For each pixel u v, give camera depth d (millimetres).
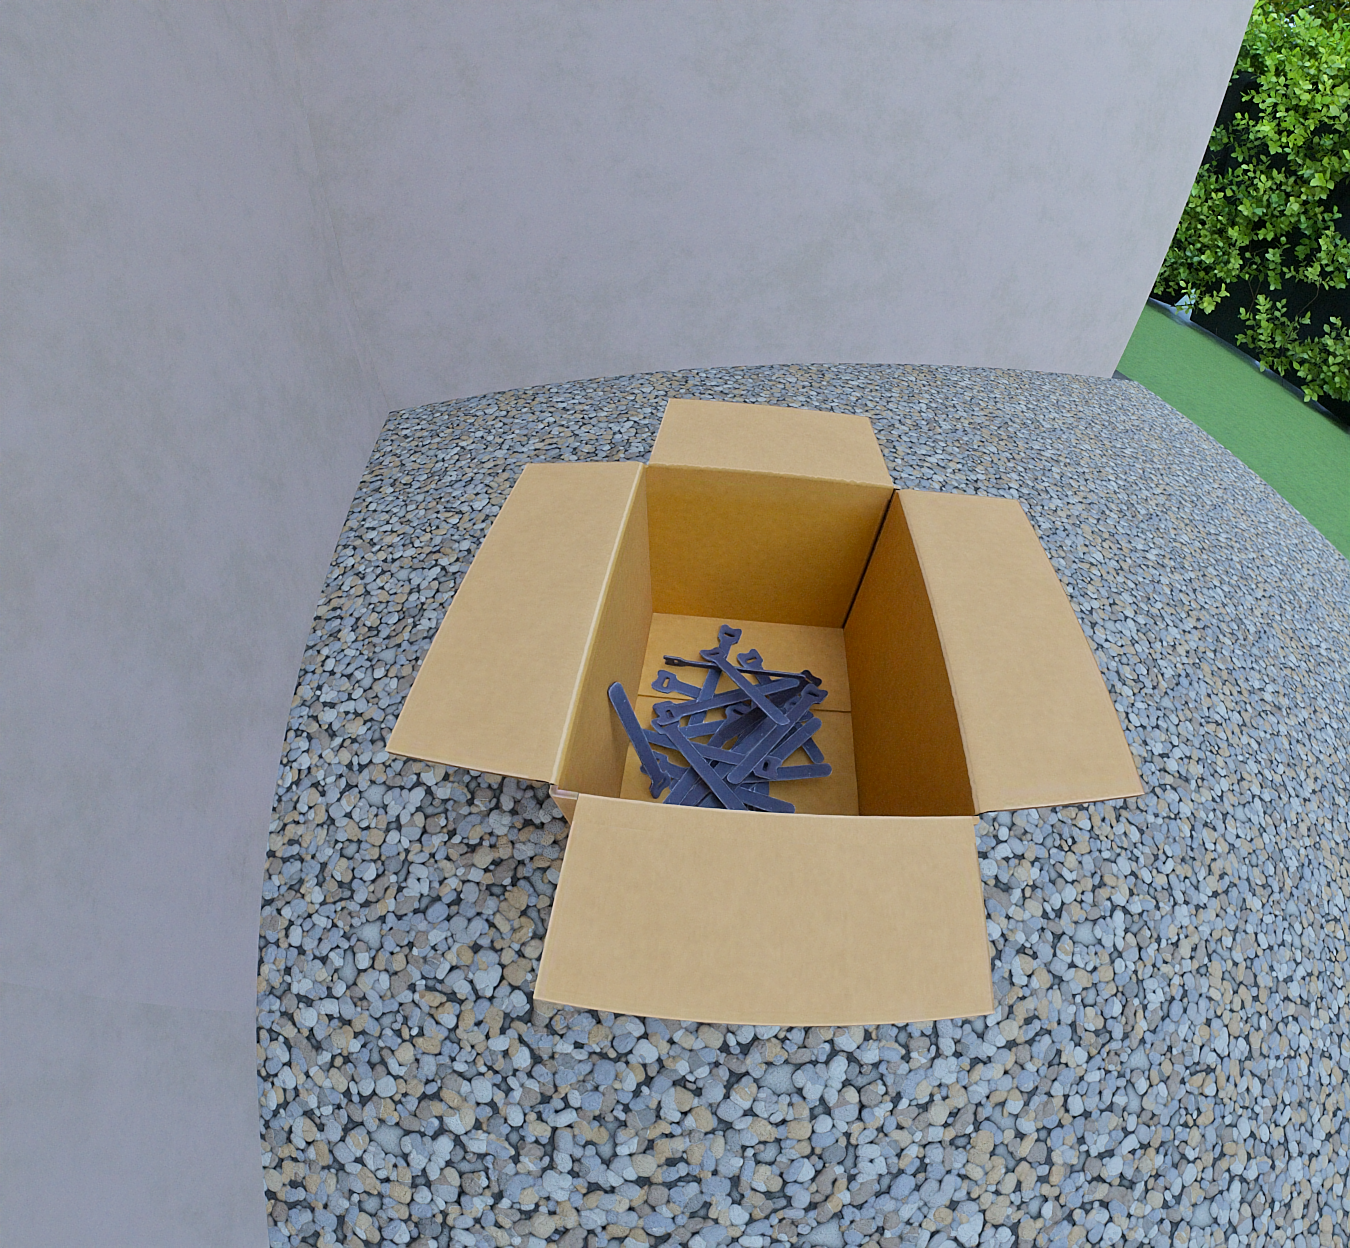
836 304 1036
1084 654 309
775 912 215
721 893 221
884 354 1162
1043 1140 248
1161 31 542
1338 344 1666
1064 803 242
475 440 871
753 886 224
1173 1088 251
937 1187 235
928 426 969
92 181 188
